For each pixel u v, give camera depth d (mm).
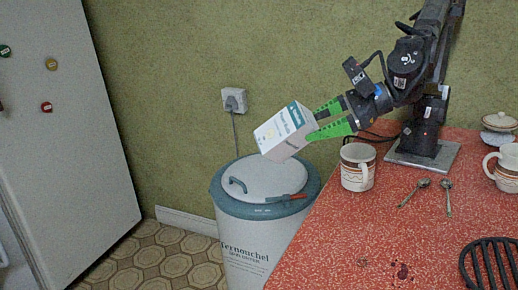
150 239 2064
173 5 1537
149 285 1812
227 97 1560
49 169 1558
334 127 785
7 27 1348
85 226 1749
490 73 1178
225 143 1738
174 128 1830
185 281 1814
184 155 1881
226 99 1582
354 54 1321
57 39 1508
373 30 1263
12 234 1526
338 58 1350
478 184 1010
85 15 1752
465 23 1149
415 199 978
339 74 1374
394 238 874
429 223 905
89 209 1753
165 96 1765
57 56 1518
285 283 792
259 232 1264
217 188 1348
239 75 1549
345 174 1010
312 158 1577
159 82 1743
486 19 1123
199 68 1617
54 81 1522
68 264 1702
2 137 1386
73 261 1722
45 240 1589
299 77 1443
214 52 1552
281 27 1388
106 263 1947
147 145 1960
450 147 1142
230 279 1453
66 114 1586
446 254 826
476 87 1211
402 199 982
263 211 1232
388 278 785
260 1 1379
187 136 1817
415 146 1114
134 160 2054
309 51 1383
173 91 1732
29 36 1416
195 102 1706
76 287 1836
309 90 1449
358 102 804
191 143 1827
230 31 1481
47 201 1571
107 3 1670
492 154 957
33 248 1564
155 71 1724
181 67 1654
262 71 1498
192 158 1868
